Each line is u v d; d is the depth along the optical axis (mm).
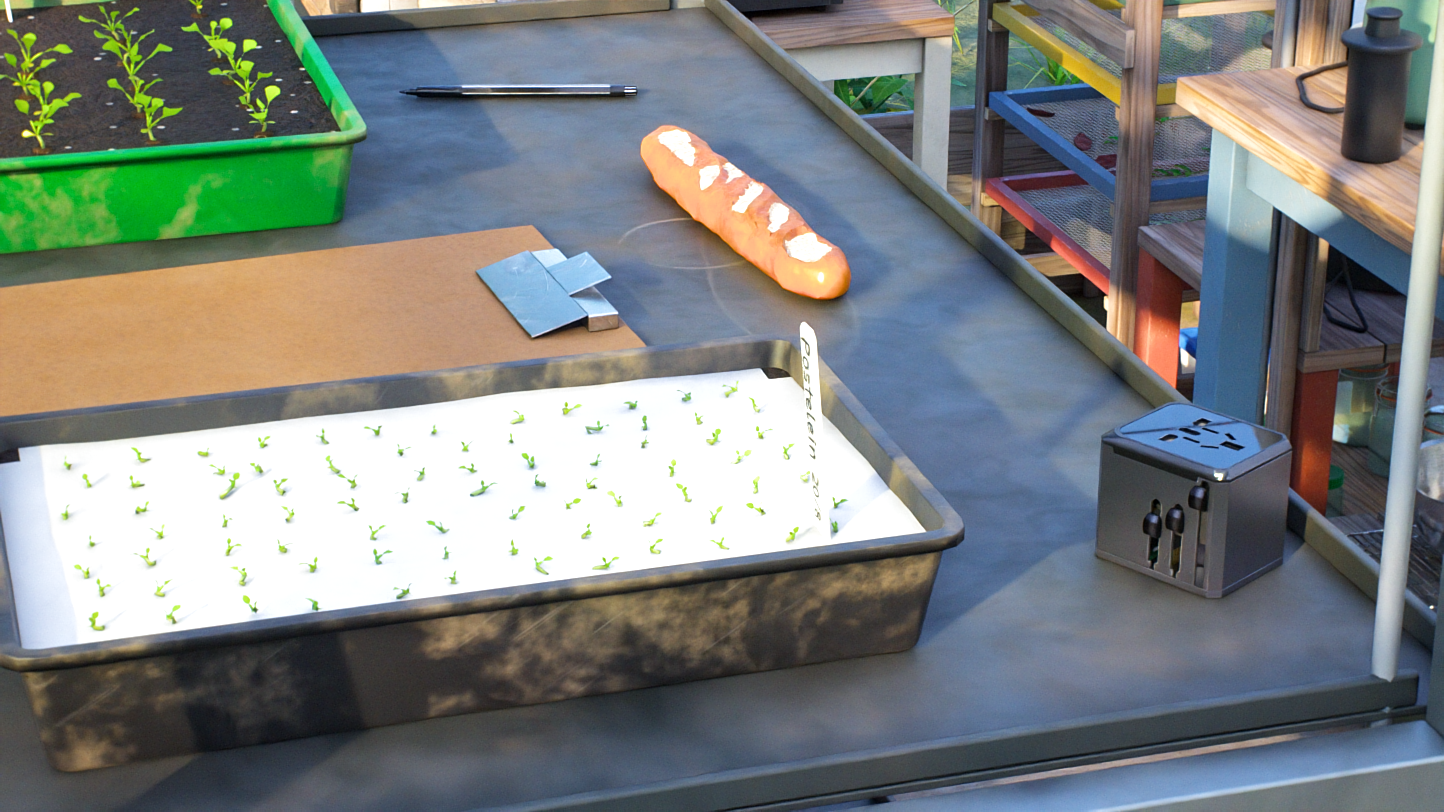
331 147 1542
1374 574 1143
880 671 1093
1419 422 1022
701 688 1080
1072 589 1158
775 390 1240
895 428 1309
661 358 1249
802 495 1139
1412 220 3206
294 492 1141
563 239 1547
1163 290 4470
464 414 1214
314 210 1559
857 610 1088
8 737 1047
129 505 1128
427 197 1611
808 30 4249
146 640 998
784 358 1262
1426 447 3888
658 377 1251
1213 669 1095
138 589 1061
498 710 1064
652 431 1195
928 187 1592
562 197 1612
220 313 1433
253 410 1203
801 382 1243
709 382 1247
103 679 1005
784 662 1091
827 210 1592
